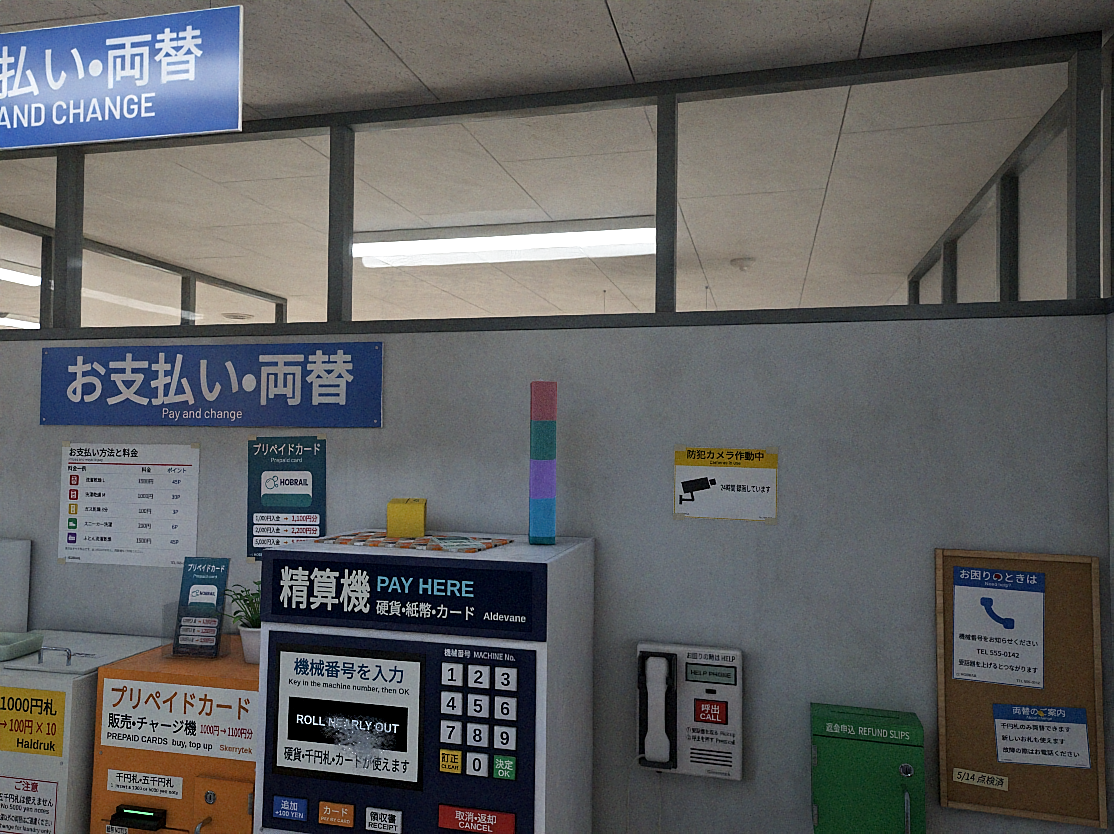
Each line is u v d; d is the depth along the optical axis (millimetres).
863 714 1569
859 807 1525
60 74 1194
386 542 1579
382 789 1425
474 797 1382
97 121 1175
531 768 1359
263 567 1497
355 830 1434
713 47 1635
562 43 1625
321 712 1457
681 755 1649
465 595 1396
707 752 1637
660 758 1636
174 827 1609
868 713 1572
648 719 1634
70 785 1646
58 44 1196
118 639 1976
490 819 1369
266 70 1766
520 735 1366
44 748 1655
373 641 1440
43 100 1200
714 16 1519
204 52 1135
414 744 1411
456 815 1385
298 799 1460
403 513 1658
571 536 1751
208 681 1603
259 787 1488
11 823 1667
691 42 1616
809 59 1685
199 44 1137
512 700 1368
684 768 1647
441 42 1628
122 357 2069
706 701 1637
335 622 1457
